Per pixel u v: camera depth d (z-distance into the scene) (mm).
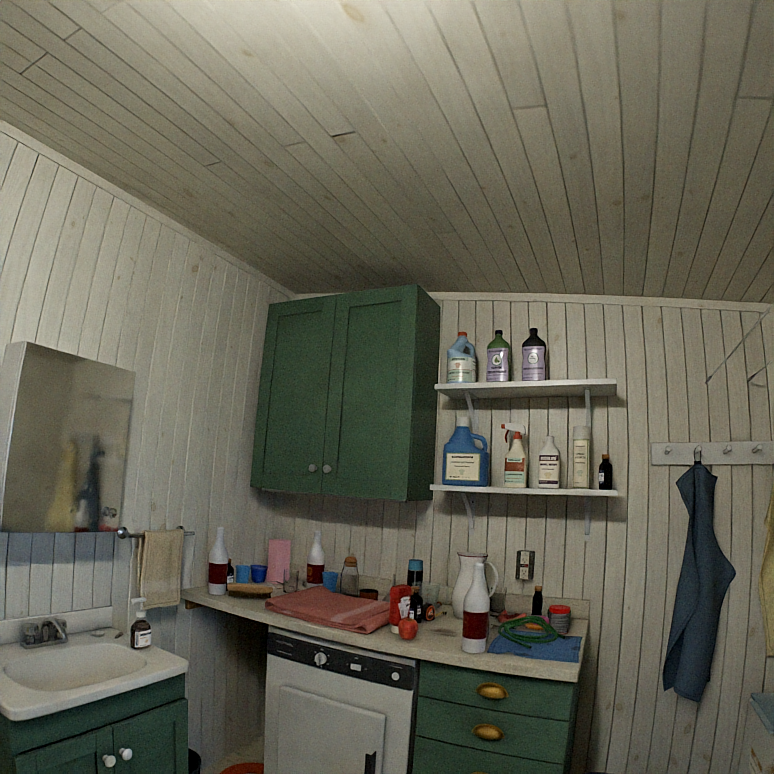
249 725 2193
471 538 2067
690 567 1577
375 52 925
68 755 960
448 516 2131
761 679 1449
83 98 1136
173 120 1233
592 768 1633
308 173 1462
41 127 1275
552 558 1906
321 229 1861
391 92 1047
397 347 2070
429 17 810
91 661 1350
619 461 1870
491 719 1323
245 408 2352
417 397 2037
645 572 1739
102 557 1585
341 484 2047
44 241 1414
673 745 1527
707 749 1467
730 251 1412
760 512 1591
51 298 1447
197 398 2067
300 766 1516
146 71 1029
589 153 1132
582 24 754
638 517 1794
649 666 1646
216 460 2157
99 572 1566
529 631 1639
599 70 855
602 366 1972
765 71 722
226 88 1086
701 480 1658
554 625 1601
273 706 1646
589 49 808
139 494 1761
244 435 2338
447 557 2094
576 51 822
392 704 1466
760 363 1689
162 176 1562
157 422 1862
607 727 1654
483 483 1937
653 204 1279
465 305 2296
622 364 1938
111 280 1668
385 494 1954
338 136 1250
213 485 2131
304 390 2231
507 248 1767
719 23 659
